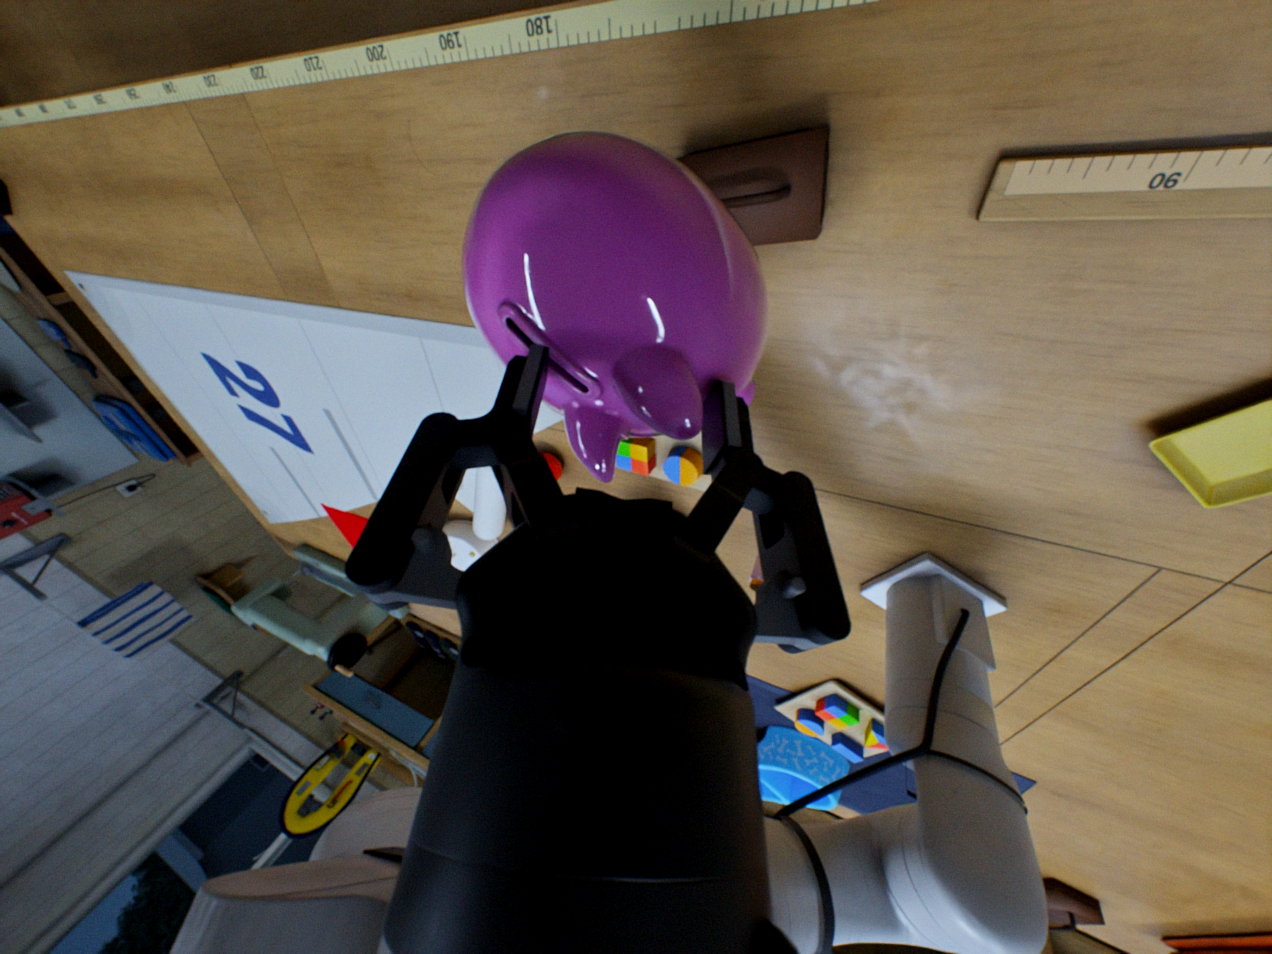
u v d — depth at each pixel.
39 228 1.002
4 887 2.417
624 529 0.128
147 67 1.371
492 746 0.078
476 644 0.104
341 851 0.248
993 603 0.507
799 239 0.355
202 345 1.006
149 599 2.349
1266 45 0.239
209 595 2.921
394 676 3.250
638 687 0.081
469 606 0.108
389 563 0.109
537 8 0.366
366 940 0.088
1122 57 0.260
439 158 0.483
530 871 0.066
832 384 0.449
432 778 0.084
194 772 2.839
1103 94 0.271
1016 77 0.282
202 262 0.803
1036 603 0.500
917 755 0.370
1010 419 0.400
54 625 2.355
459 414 0.748
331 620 1.392
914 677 0.438
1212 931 0.724
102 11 1.314
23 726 2.344
